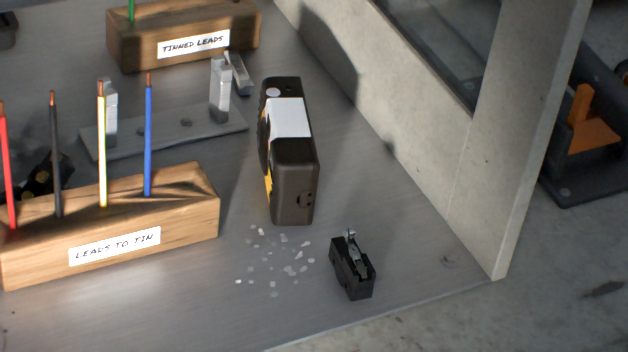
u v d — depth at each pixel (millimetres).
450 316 858
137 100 1004
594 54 963
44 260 818
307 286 860
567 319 868
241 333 819
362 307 850
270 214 914
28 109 979
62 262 828
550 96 766
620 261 921
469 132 866
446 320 854
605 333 861
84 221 827
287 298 849
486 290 882
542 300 880
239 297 844
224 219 904
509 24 785
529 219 947
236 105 1013
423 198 947
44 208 832
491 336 847
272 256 879
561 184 976
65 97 996
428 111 914
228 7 1052
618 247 933
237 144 973
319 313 841
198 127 977
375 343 830
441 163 914
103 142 801
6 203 891
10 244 802
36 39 1055
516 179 822
